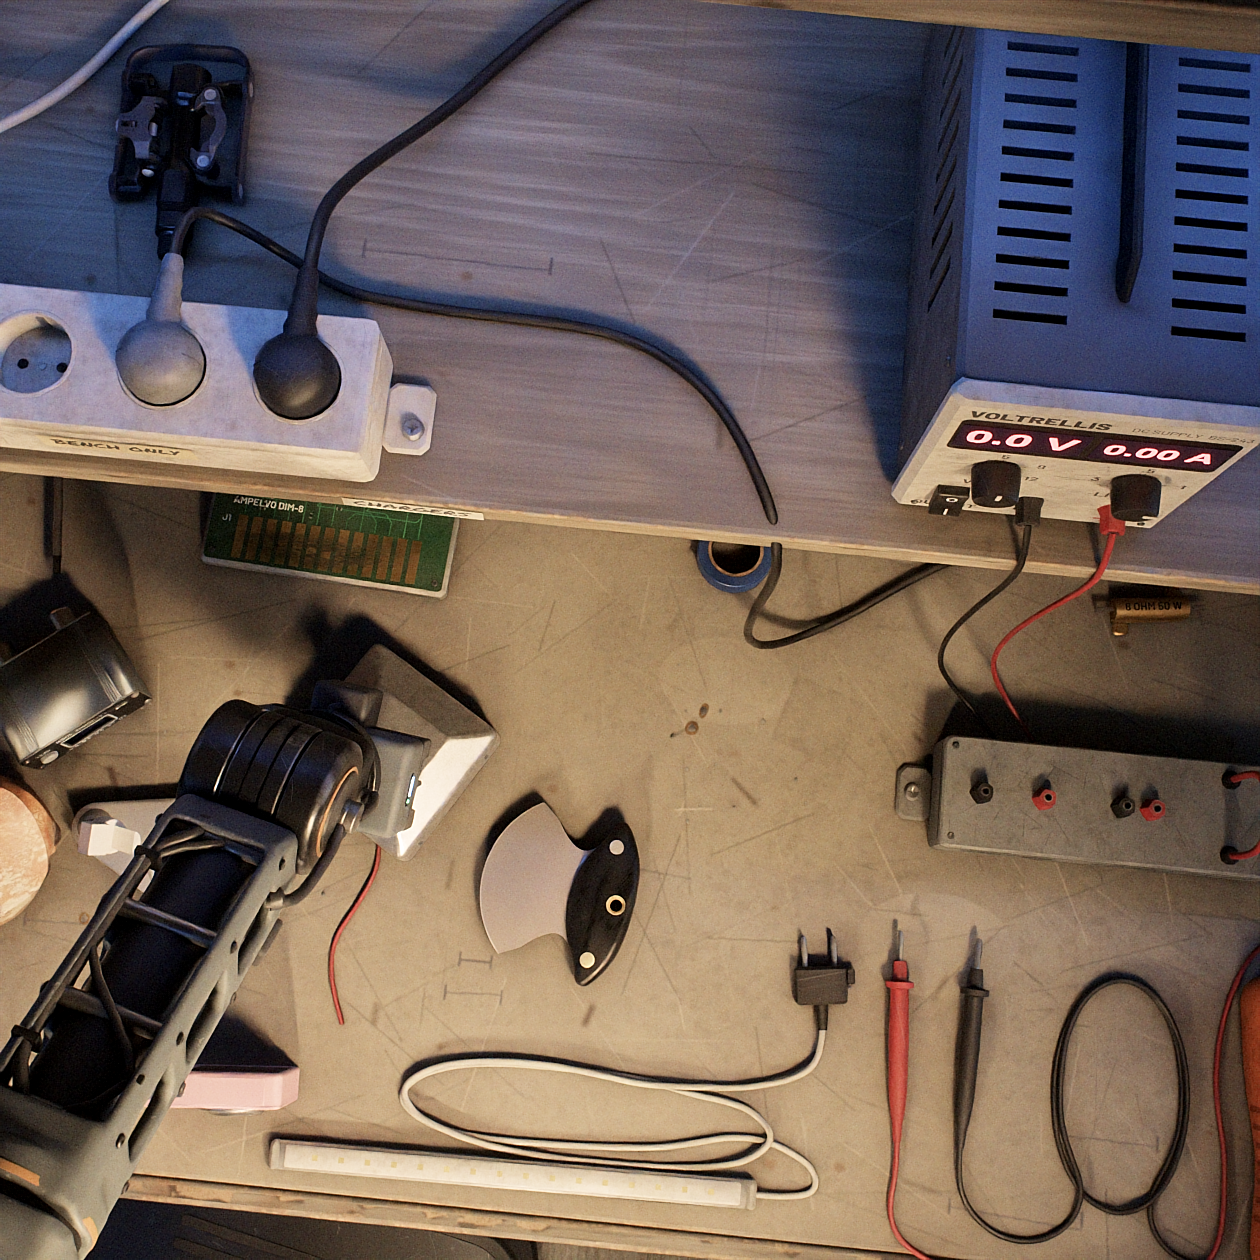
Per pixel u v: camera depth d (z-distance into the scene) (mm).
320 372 701
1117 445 636
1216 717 1040
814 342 775
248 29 808
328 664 1042
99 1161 588
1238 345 617
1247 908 1014
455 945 1004
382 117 798
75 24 808
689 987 1000
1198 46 461
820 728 1036
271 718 744
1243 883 1017
